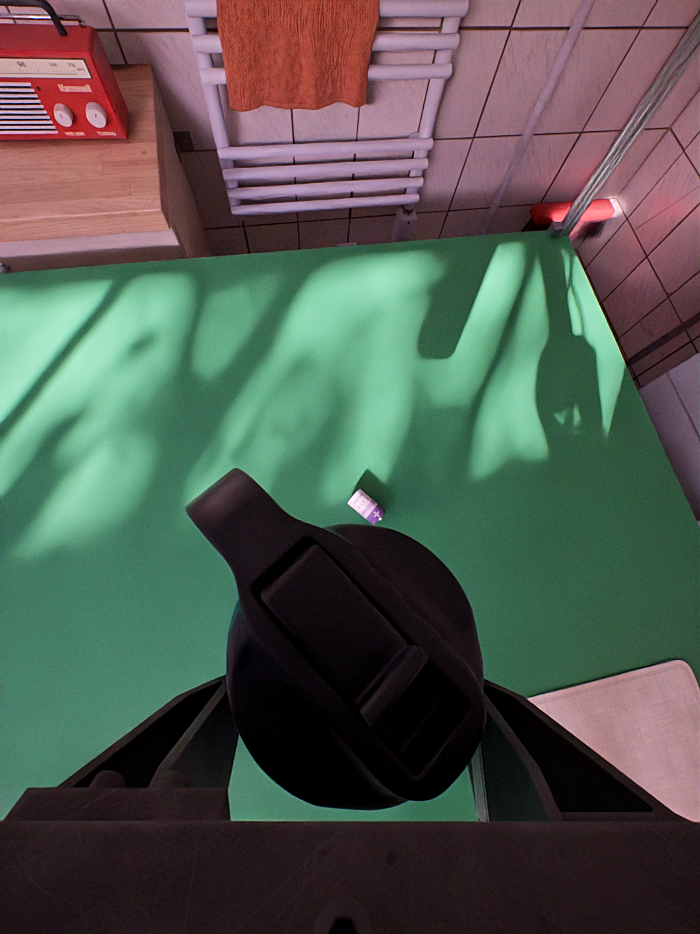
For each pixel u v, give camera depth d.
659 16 0.838
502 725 0.077
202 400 0.569
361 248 0.683
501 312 0.665
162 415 0.557
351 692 0.072
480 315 0.660
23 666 0.449
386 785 0.069
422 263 0.684
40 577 0.479
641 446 0.608
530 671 0.494
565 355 0.649
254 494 0.086
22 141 0.659
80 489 0.516
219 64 0.771
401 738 0.082
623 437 0.610
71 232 0.646
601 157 1.129
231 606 0.487
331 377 0.599
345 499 0.542
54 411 0.545
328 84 0.751
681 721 0.487
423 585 0.094
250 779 0.434
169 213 0.698
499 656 0.496
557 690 0.488
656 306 1.206
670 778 0.466
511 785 0.071
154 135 0.689
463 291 0.672
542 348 0.650
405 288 0.664
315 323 0.627
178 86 0.790
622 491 0.581
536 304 0.677
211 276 0.638
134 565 0.492
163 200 0.663
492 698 0.095
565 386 0.630
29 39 0.565
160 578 0.490
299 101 0.765
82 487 0.517
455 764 0.071
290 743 0.080
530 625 0.511
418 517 0.543
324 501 0.538
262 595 0.073
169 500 0.521
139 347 0.587
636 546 0.557
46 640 0.459
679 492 0.589
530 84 0.913
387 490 0.551
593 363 0.649
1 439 0.527
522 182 1.155
